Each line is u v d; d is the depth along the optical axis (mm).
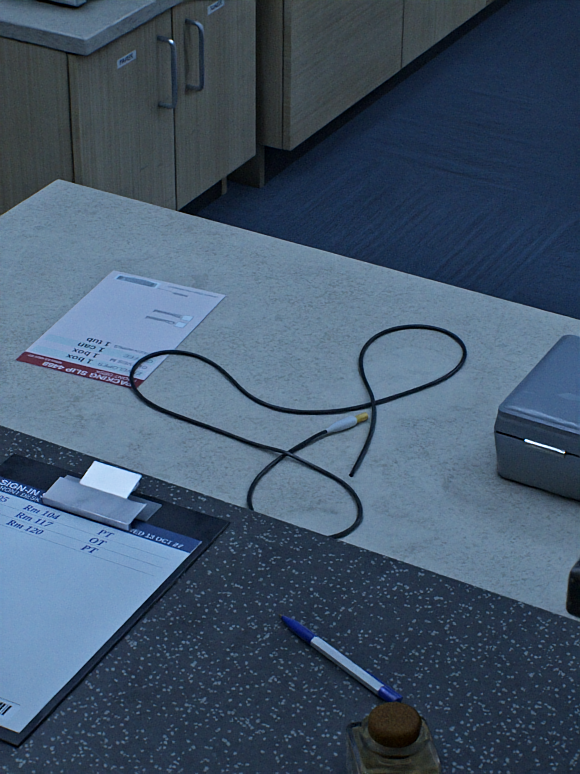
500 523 1795
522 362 2039
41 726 1503
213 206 3996
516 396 1827
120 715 1514
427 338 2079
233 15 3735
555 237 3893
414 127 4337
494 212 3985
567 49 4734
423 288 2173
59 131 3398
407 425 1934
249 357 2043
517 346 2067
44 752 1478
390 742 1383
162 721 1509
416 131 4319
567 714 1520
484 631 1606
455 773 1463
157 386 1992
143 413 1949
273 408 1956
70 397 1973
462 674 1560
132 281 2179
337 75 4083
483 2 4665
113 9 3386
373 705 1527
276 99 3943
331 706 1526
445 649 1586
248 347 2060
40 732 1497
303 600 1639
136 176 3582
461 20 4578
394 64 4317
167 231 2284
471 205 4011
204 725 1506
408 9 4303
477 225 3935
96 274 2194
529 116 4394
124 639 1593
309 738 1494
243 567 1677
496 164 4179
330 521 1795
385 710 1400
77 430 1921
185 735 1496
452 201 4026
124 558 1680
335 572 1672
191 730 1501
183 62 3619
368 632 1603
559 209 3999
